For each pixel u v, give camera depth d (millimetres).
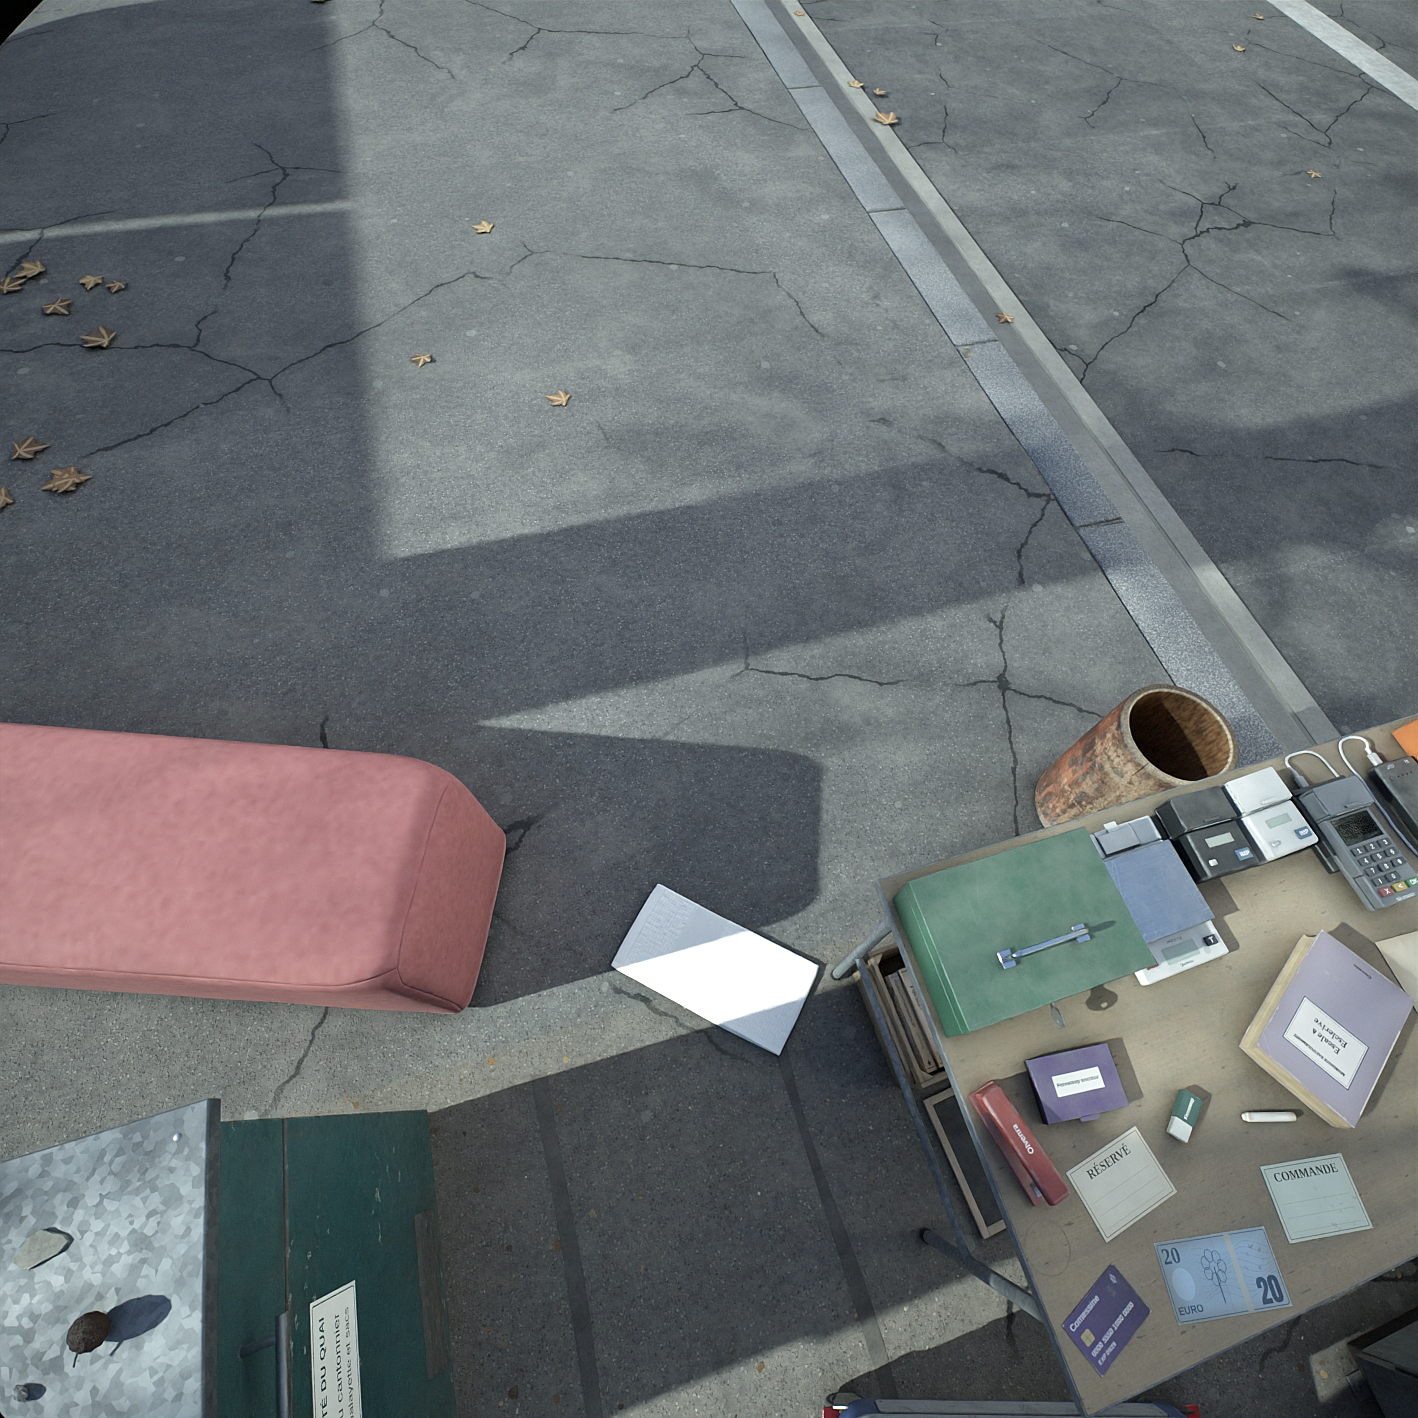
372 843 1229
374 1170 1085
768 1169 1416
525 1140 1410
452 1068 1459
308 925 1159
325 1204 934
